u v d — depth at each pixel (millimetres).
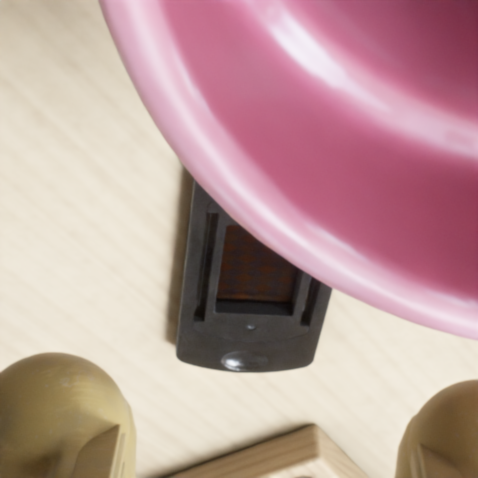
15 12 238
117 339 327
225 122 109
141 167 274
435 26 156
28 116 260
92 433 155
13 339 325
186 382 344
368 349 335
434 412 160
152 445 371
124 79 253
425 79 148
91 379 159
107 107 259
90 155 271
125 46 96
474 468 152
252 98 121
